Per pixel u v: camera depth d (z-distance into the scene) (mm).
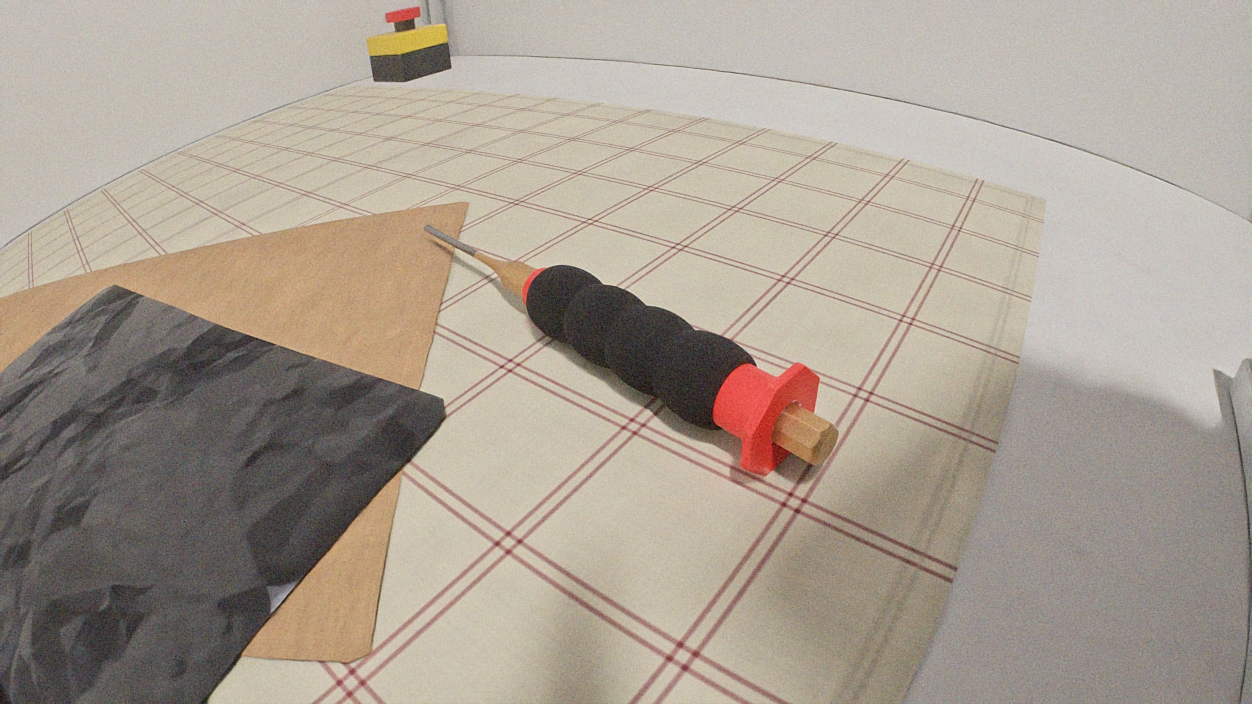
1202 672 77
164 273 251
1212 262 224
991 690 91
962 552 117
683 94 453
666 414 159
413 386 172
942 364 169
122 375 181
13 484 133
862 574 116
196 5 462
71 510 129
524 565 124
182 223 314
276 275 238
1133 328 180
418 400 164
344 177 340
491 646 108
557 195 286
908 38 410
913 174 299
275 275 238
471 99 482
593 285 171
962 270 215
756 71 510
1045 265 219
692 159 320
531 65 605
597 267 225
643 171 307
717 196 276
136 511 131
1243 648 75
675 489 139
